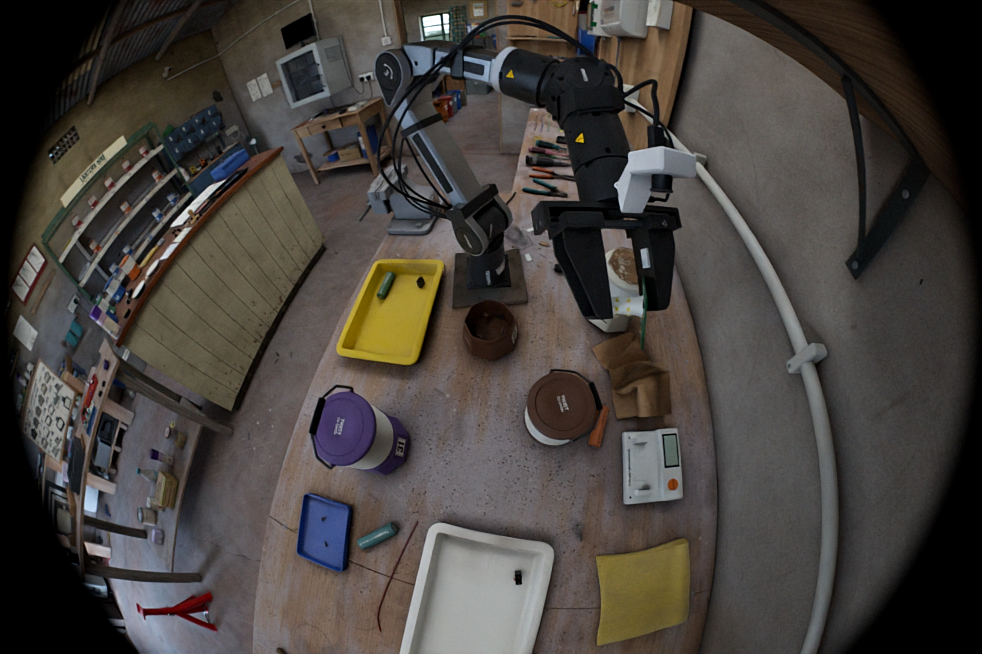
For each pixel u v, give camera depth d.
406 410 0.416
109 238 0.852
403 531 0.307
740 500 0.244
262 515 0.875
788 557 0.116
